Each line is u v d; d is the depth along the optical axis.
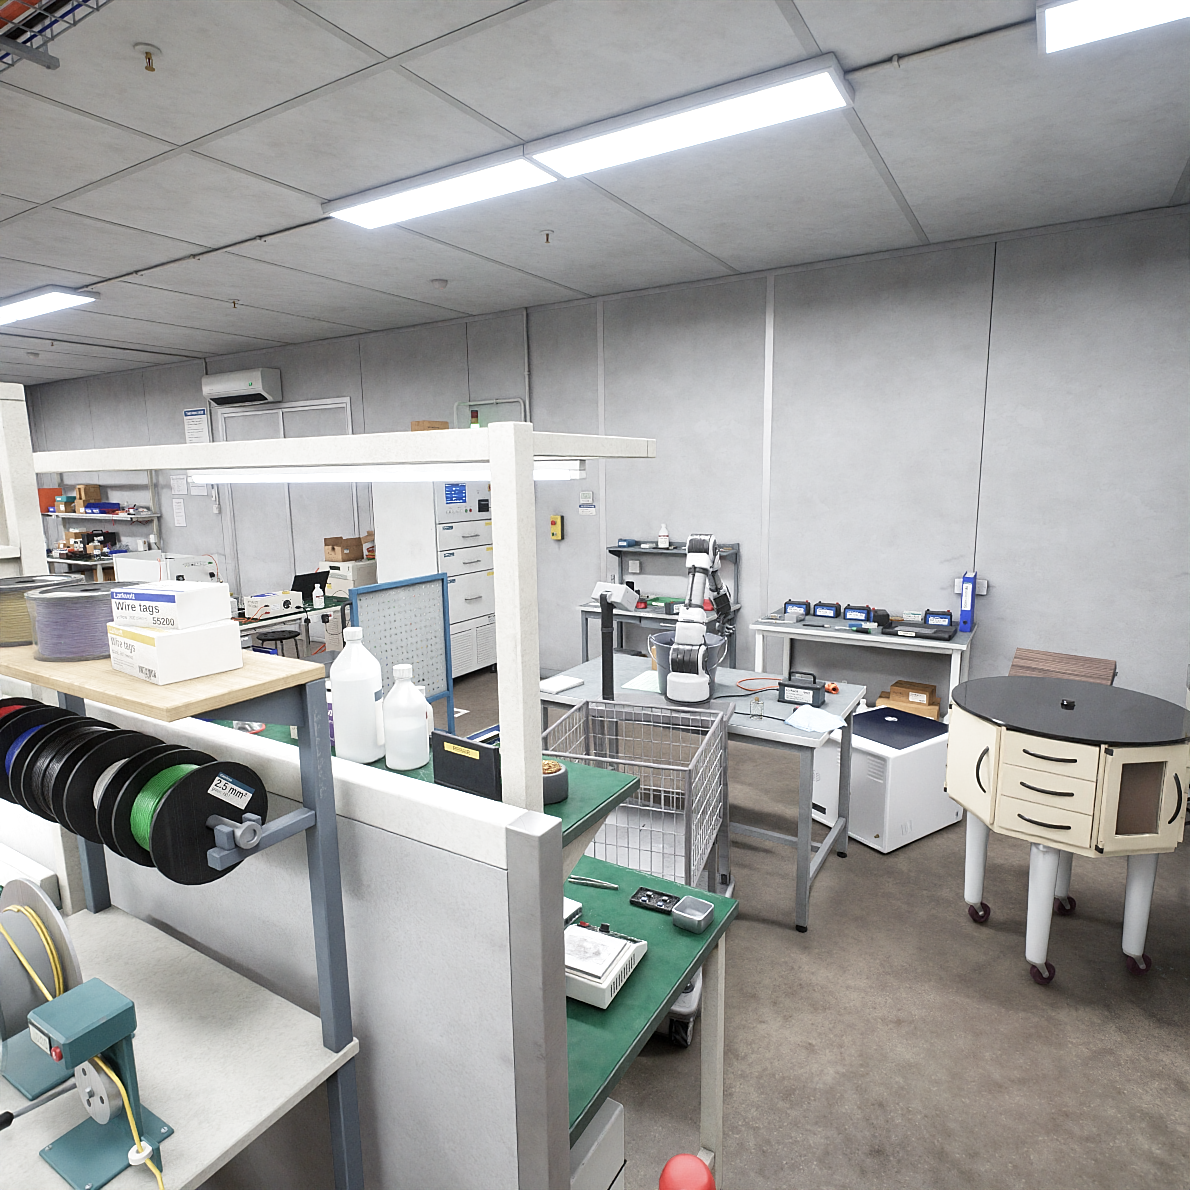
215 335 6.818
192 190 3.366
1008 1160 1.865
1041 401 4.186
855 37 2.248
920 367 4.479
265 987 1.231
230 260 4.463
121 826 0.905
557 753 2.197
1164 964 2.585
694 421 5.277
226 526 8.345
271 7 2.061
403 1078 1.073
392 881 1.022
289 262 4.524
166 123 2.726
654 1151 1.905
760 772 4.272
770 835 3.152
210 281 4.935
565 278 4.997
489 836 0.913
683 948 1.513
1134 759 2.213
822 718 2.789
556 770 1.140
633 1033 1.286
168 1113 0.937
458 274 4.856
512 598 0.936
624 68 2.401
